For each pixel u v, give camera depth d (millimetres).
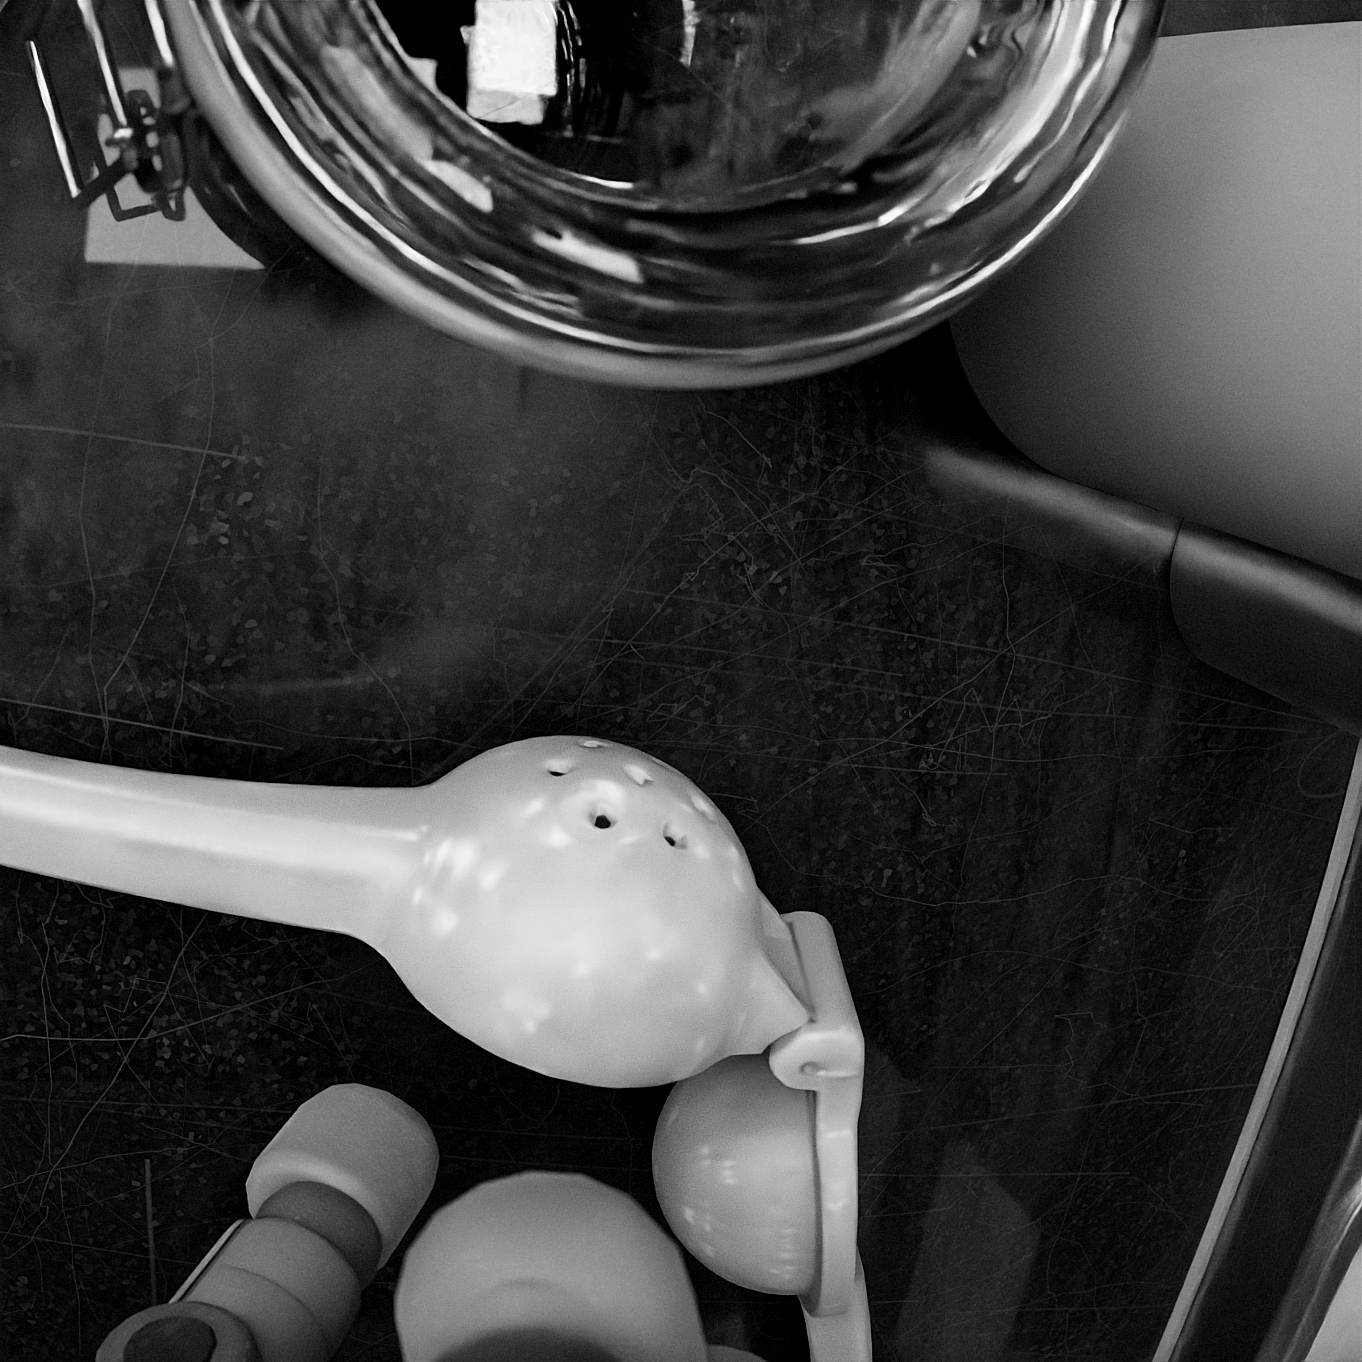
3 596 200
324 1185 185
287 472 211
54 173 185
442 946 189
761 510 241
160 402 201
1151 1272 350
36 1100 225
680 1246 285
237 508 210
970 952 288
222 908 195
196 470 206
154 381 200
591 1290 98
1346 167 137
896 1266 311
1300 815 314
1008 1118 308
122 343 196
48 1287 236
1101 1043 311
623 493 232
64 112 182
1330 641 234
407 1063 249
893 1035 287
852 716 260
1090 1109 318
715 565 241
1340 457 148
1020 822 282
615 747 211
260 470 210
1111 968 305
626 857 192
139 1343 149
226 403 205
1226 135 157
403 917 194
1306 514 163
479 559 227
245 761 222
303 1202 181
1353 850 320
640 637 240
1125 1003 310
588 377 121
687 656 245
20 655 204
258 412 207
